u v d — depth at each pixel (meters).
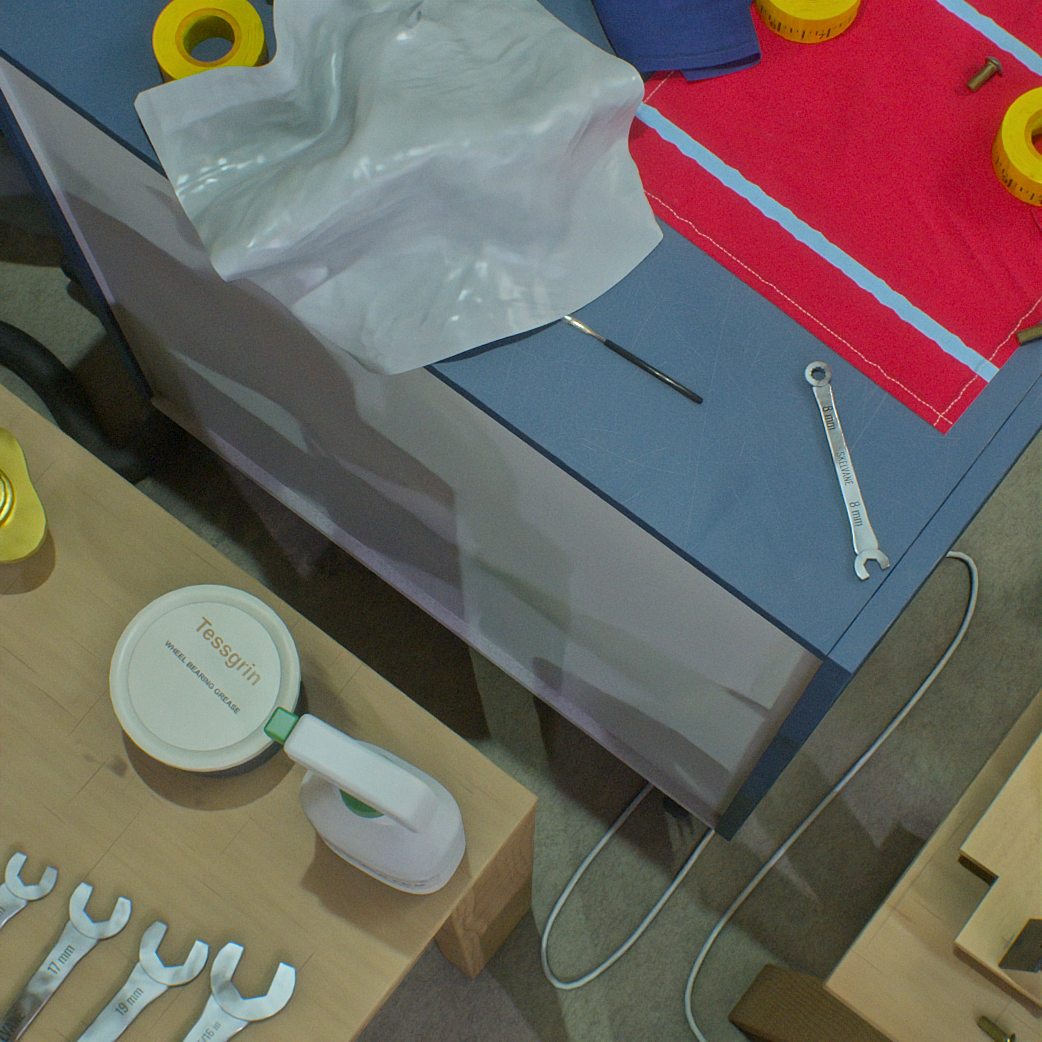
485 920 1.778
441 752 1.472
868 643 1.322
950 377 1.368
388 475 1.797
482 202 1.338
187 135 1.394
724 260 1.388
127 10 1.435
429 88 1.339
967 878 1.452
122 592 1.501
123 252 1.761
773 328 1.377
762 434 1.358
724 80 1.423
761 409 1.362
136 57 1.426
